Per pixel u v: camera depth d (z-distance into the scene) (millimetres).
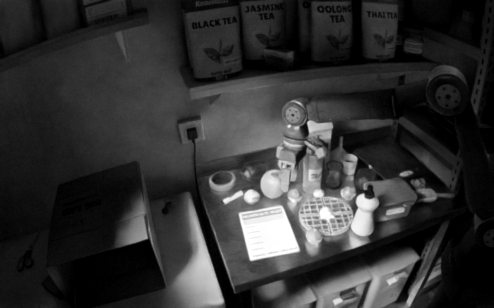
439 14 1191
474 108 982
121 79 994
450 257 945
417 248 1687
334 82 1272
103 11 636
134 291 908
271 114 1275
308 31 989
